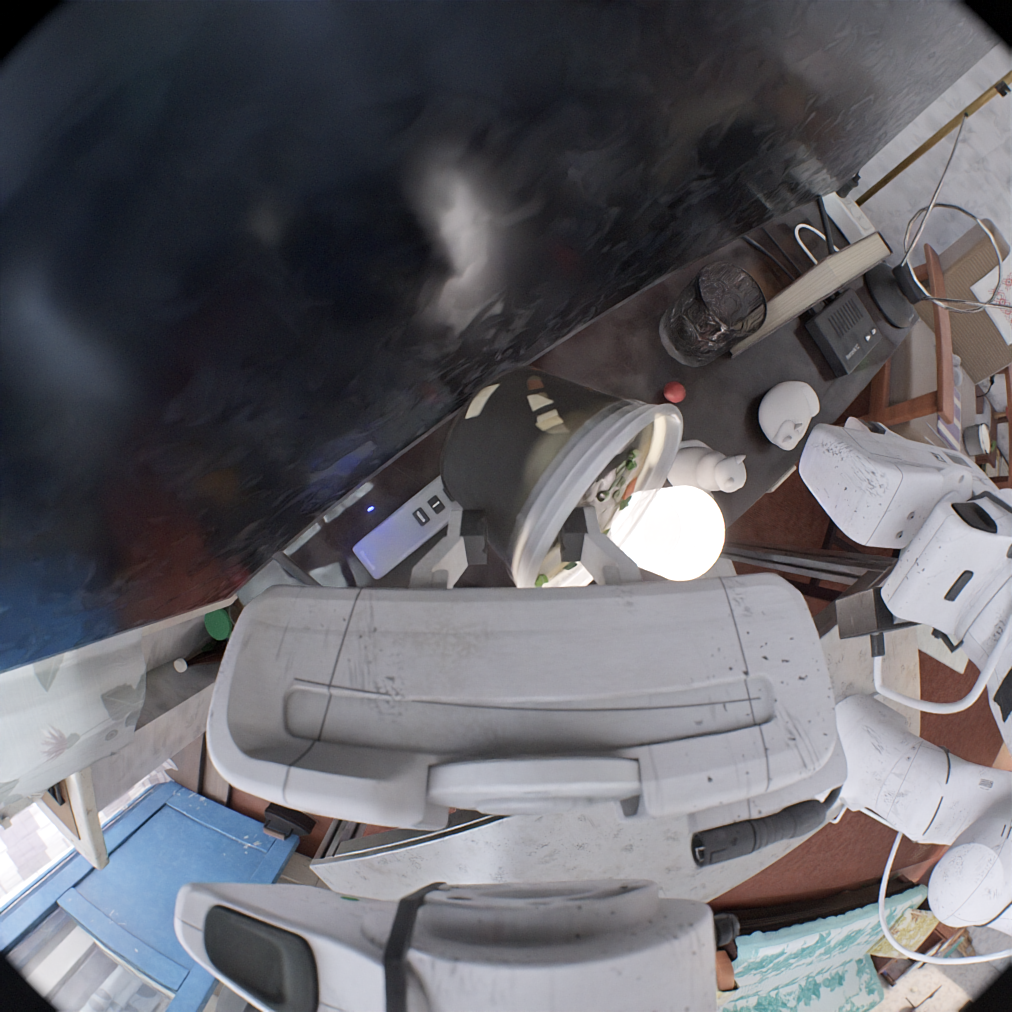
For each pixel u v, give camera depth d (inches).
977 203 16.06
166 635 30.85
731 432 16.62
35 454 2.33
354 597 4.97
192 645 36.05
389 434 10.76
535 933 1.97
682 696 4.01
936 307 24.27
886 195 26.06
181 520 6.15
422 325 6.68
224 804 41.69
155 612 8.41
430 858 15.62
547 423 6.30
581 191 5.40
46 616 4.07
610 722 3.86
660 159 5.42
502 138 3.47
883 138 8.19
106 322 2.20
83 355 2.21
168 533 6.09
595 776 3.03
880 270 16.33
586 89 3.14
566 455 5.85
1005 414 34.56
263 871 31.90
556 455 6.00
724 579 5.04
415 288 5.49
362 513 16.06
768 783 3.08
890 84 3.76
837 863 46.10
